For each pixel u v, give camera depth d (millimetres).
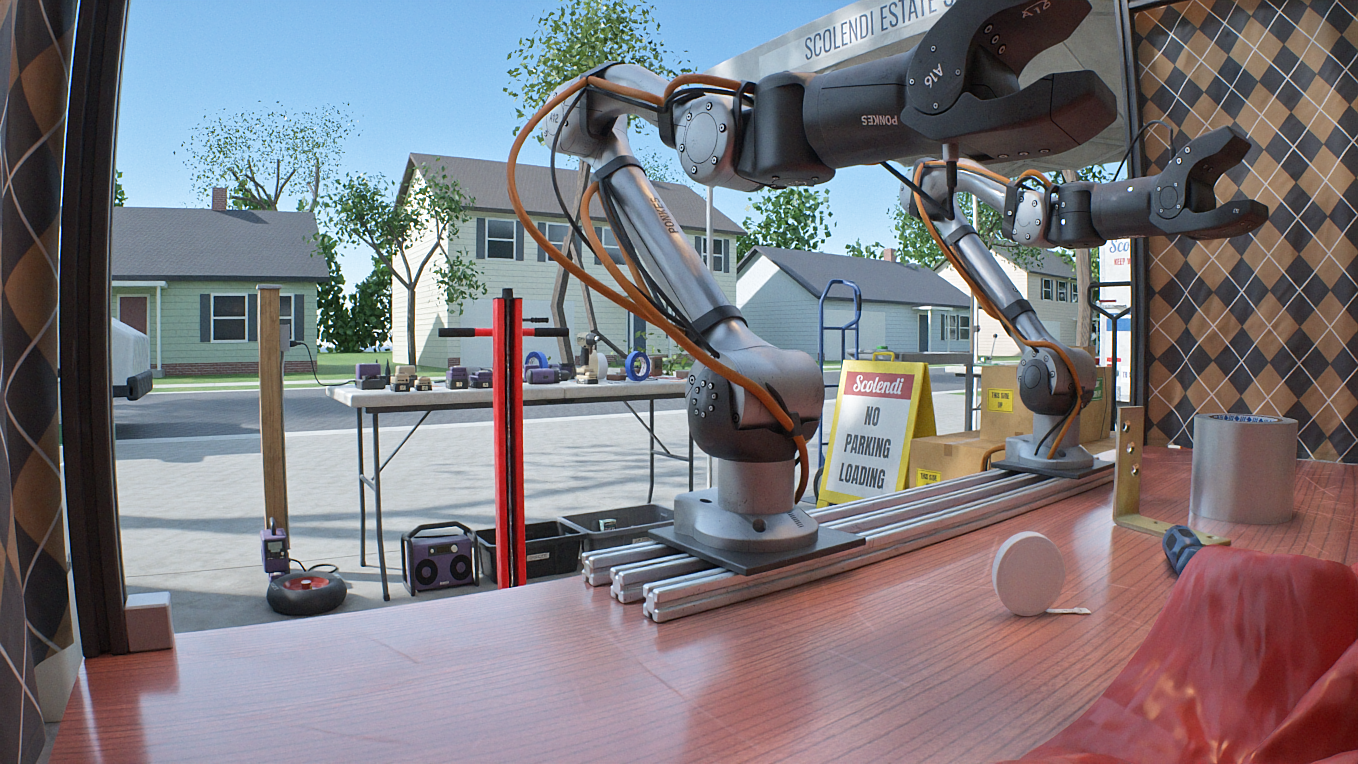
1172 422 1226
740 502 587
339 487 4992
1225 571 314
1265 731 257
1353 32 886
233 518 3953
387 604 2767
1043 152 449
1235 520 664
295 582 2752
